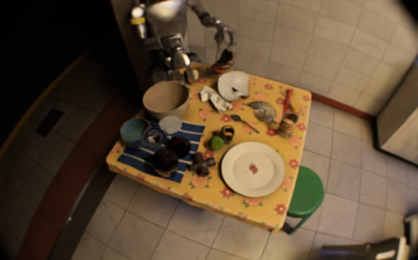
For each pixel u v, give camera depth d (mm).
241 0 1357
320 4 1119
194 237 1300
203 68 1064
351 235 1216
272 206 671
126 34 1318
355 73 1457
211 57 2000
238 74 945
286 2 1230
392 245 578
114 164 773
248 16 1467
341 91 1686
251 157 769
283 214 654
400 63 1119
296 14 1283
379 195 1359
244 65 1937
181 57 865
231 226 1335
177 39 838
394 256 508
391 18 882
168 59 1115
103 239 1273
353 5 987
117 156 792
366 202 1343
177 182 728
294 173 733
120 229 1322
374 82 1416
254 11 1406
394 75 1239
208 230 1325
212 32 1733
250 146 784
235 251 1239
